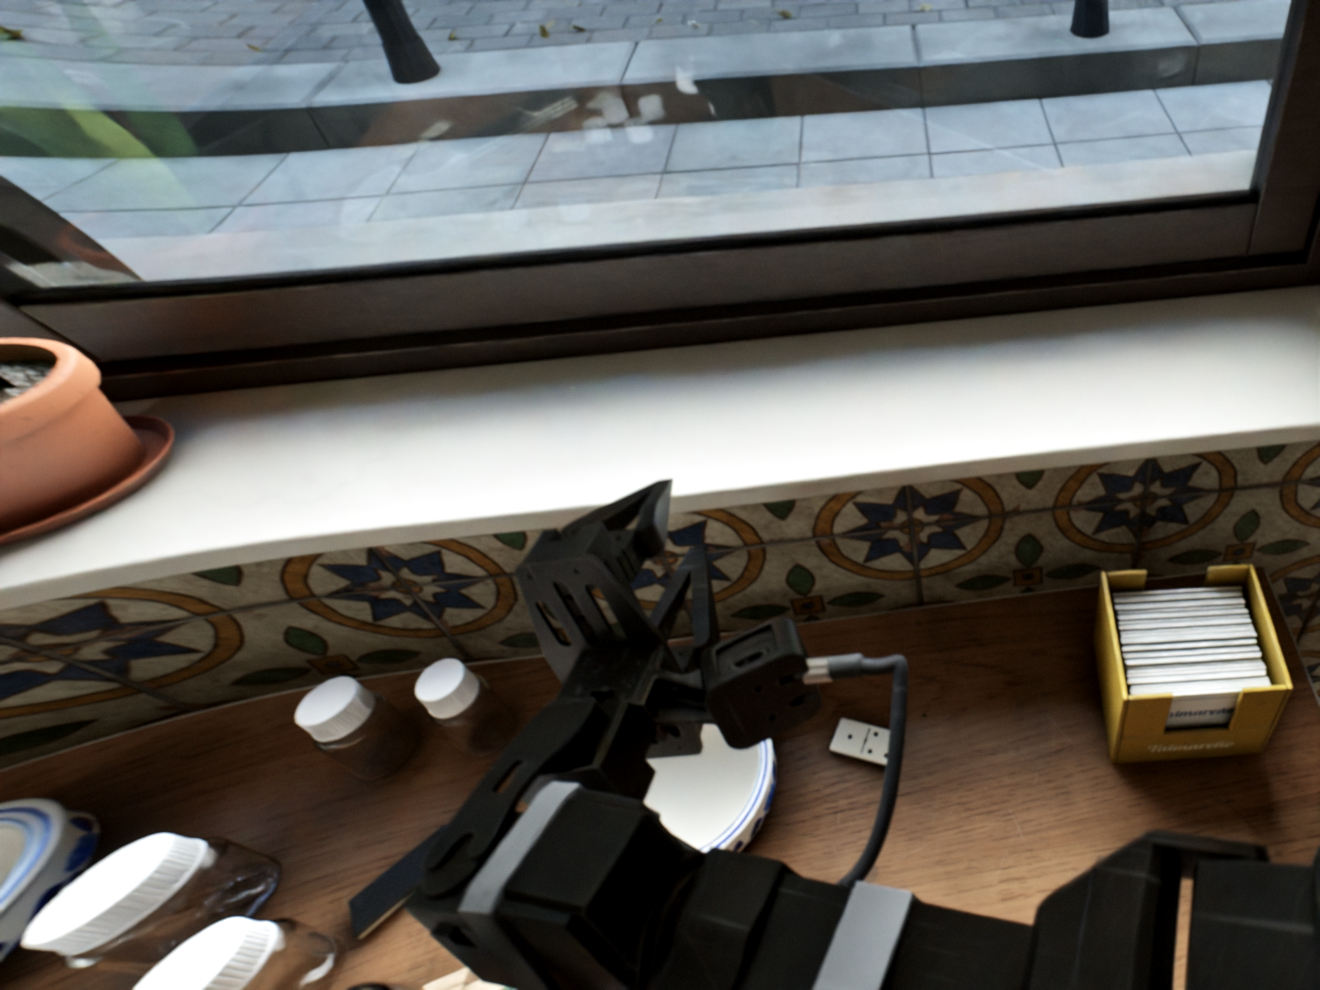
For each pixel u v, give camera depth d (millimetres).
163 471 625
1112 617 603
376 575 670
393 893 573
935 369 687
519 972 306
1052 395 664
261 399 675
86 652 675
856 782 622
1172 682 588
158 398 679
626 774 386
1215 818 600
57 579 571
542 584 416
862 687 674
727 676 397
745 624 782
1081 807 607
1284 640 697
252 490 609
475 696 608
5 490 577
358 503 598
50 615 643
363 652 735
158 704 733
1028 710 658
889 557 743
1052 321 728
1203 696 581
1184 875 275
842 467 615
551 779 377
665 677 413
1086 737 643
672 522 673
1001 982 252
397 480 613
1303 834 591
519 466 621
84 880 535
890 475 615
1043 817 603
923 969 262
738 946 283
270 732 660
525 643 757
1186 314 732
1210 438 634
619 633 765
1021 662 687
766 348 709
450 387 681
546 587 417
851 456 622
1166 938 255
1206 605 628
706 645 494
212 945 504
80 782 656
